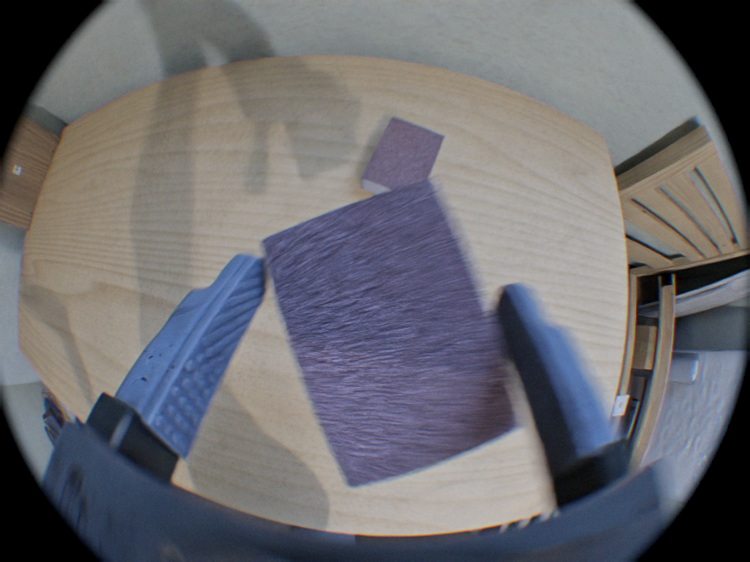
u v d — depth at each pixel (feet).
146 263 0.947
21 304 0.846
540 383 0.207
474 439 0.264
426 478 0.891
